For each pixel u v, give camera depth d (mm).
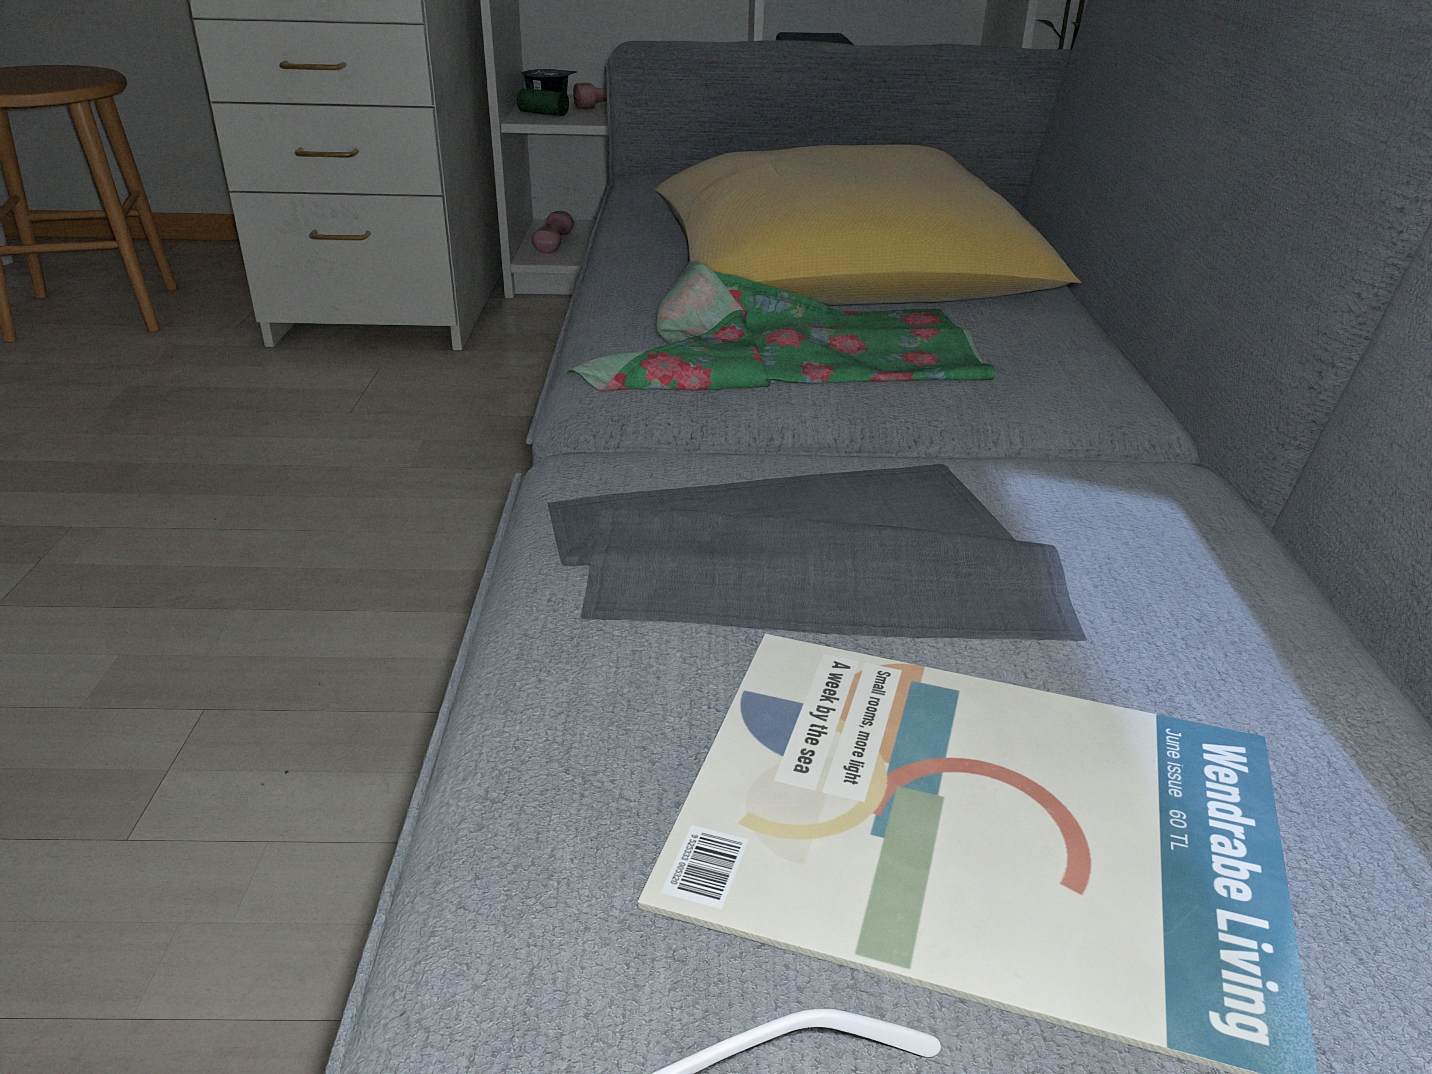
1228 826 521
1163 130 1206
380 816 1102
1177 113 1178
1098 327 1130
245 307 2307
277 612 1392
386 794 1128
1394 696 632
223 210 2667
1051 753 561
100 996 923
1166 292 1137
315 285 2045
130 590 1425
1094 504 798
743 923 467
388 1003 448
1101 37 1411
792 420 916
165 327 2201
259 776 1146
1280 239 947
